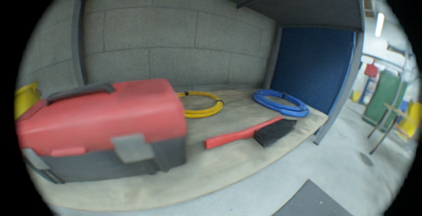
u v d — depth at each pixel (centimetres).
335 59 42.0
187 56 53.2
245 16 53.0
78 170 7.8
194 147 24.2
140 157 12.3
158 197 12.4
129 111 10.2
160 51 45.9
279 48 75.0
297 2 25.5
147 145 12.1
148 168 14.3
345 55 35.9
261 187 31.3
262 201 26.2
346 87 34.8
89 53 28.8
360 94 218.9
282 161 42.4
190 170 18.5
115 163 11.3
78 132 7.0
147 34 38.9
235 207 24.6
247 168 20.0
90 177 9.5
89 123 7.7
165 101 12.6
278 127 27.8
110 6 22.7
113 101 11.0
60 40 15.5
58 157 5.3
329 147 49.0
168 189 14.2
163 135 13.2
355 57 27.1
